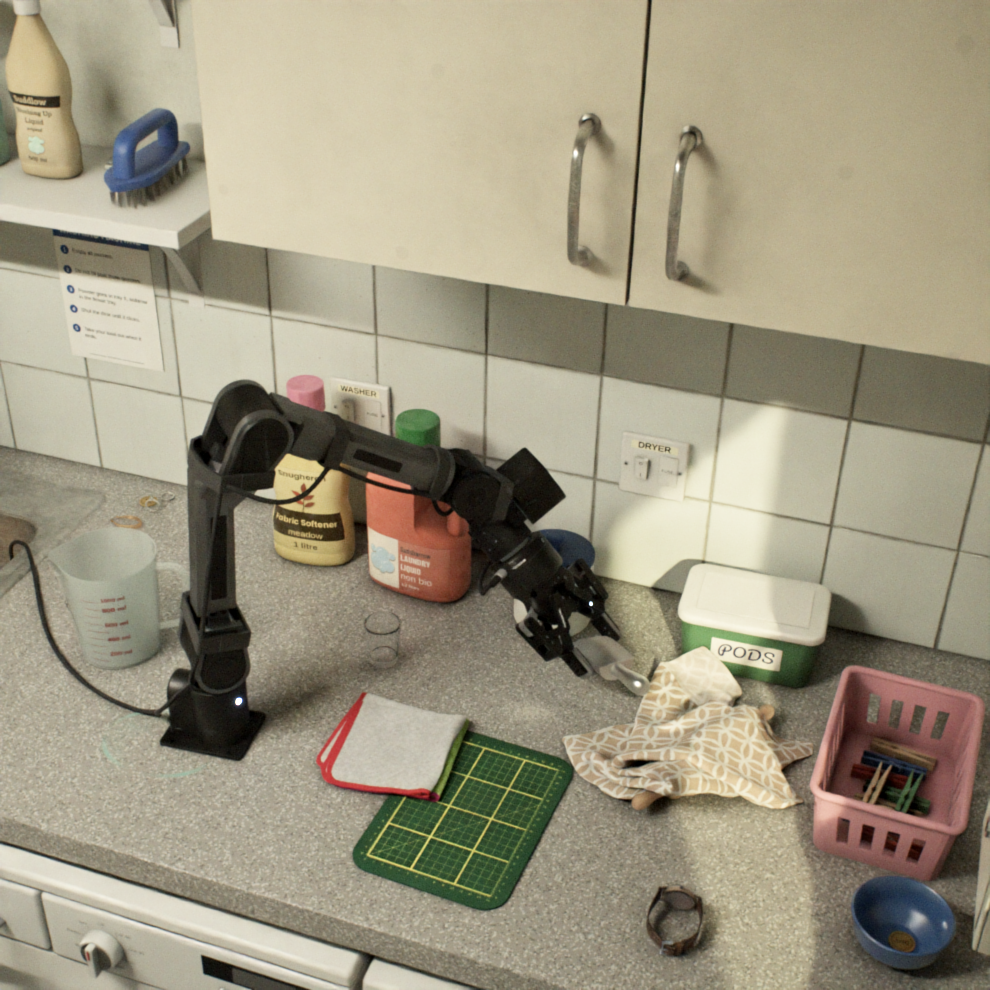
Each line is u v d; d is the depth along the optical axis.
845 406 1.678
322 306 1.858
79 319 2.007
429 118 1.335
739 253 1.298
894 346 1.293
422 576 1.853
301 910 1.444
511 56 1.277
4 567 1.923
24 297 2.025
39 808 1.551
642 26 1.223
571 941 1.410
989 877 1.118
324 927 1.446
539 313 1.754
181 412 2.035
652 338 1.719
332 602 1.872
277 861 1.492
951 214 1.215
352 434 1.502
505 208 1.355
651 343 1.723
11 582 1.892
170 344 1.978
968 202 1.205
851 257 1.265
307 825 1.536
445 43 1.292
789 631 1.692
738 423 1.738
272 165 1.418
